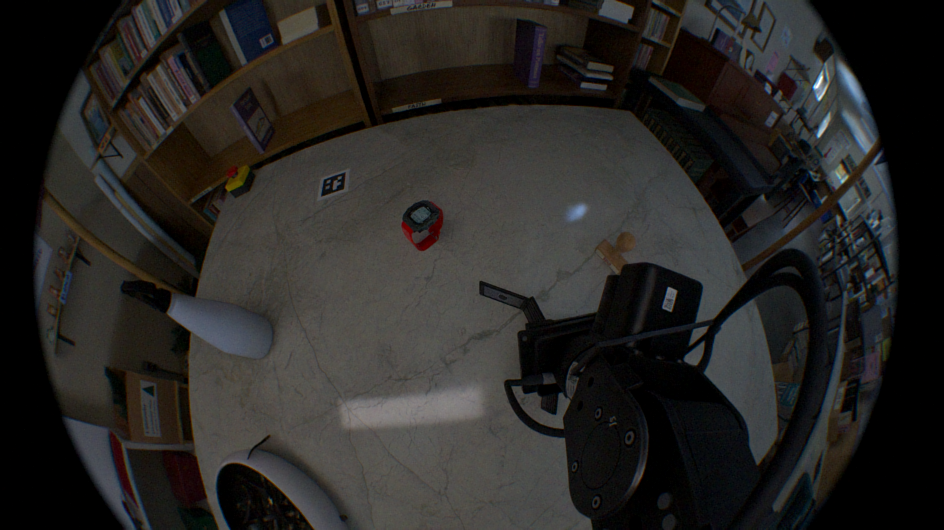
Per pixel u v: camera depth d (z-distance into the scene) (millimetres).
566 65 749
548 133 542
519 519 211
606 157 505
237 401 274
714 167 682
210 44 232
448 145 521
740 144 447
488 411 290
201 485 379
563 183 462
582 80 676
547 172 476
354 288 373
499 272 380
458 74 716
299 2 346
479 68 744
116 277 374
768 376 232
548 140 528
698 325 93
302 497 173
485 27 622
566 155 503
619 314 128
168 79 179
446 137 535
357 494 228
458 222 423
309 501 174
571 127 559
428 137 538
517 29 556
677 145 607
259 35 327
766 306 967
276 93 606
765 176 379
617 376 87
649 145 545
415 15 536
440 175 476
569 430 105
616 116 607
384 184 472
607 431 73
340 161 518
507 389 185
